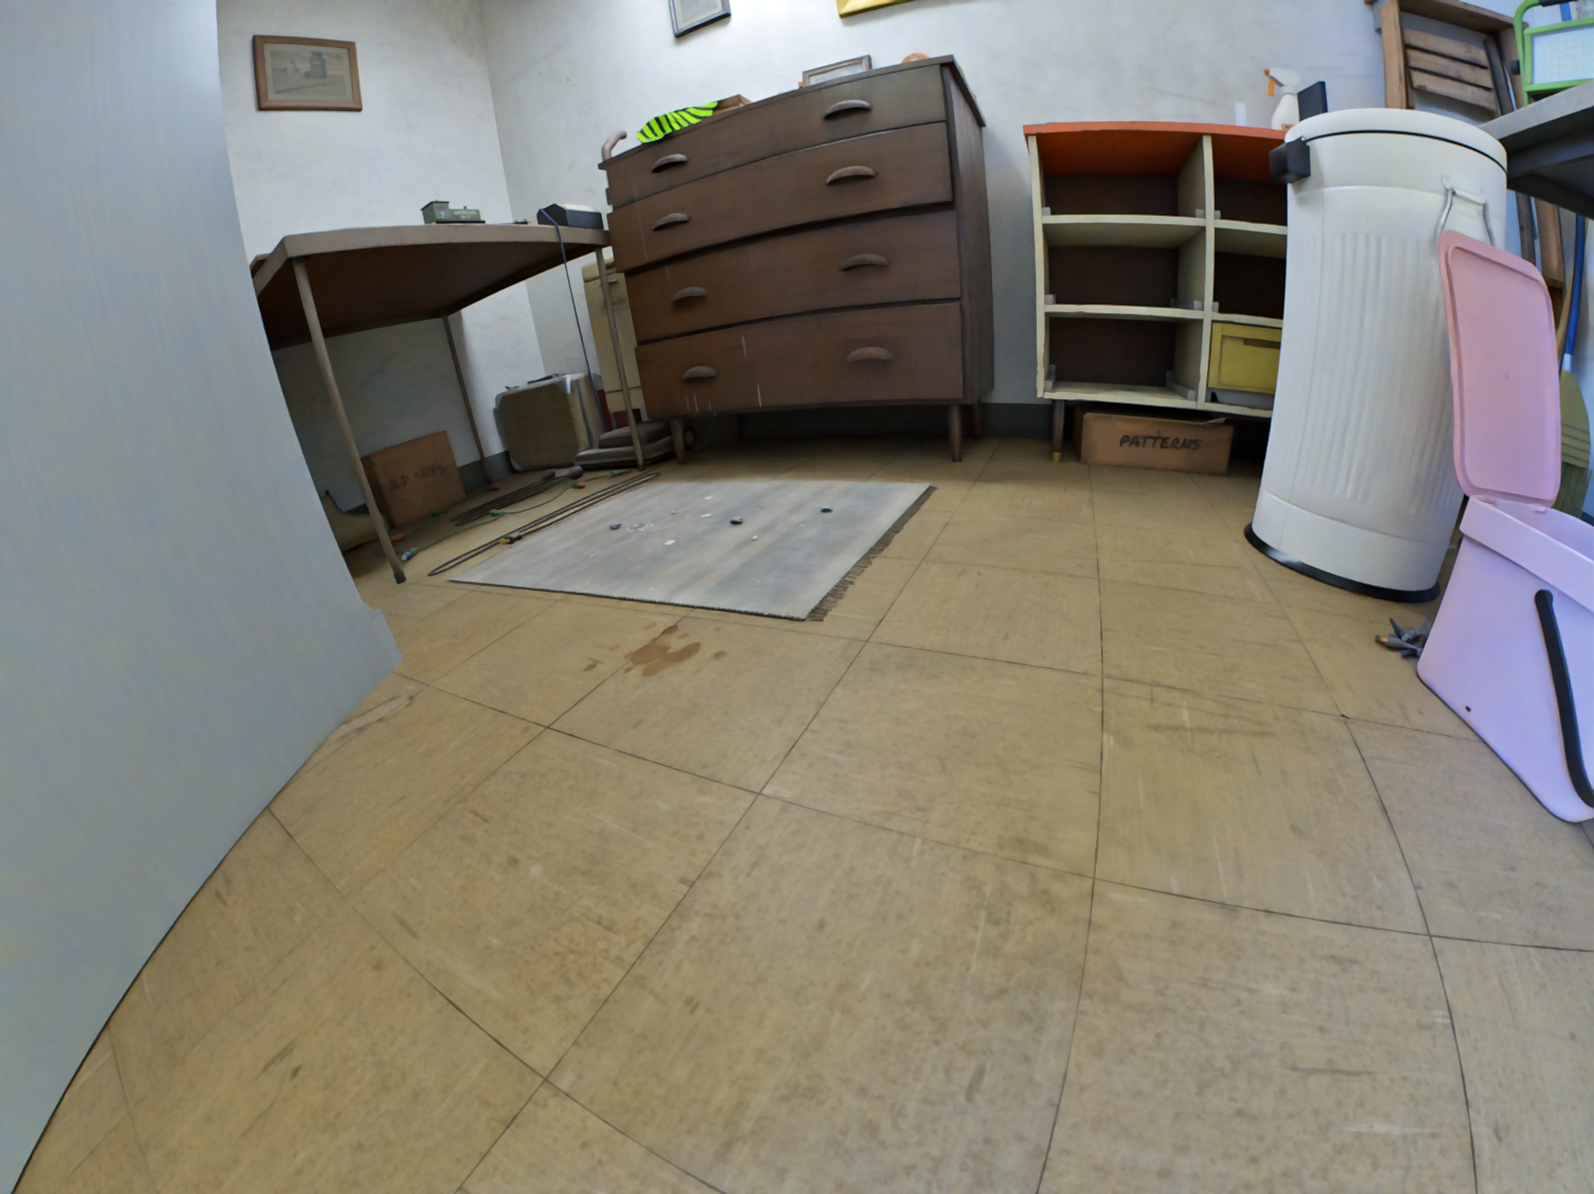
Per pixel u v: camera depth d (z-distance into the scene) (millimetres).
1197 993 216
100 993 216
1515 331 224
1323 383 469
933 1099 205
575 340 1914
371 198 1231
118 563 286
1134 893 275
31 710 208
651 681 542
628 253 1172
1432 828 240
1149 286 1050
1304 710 369
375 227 724
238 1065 213
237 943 292
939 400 1112
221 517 392
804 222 974
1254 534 668
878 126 819
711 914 309
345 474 1460
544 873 347
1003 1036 224
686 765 428
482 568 950
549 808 401
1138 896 272
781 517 944
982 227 1062
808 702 480
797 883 322
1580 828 177
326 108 961
